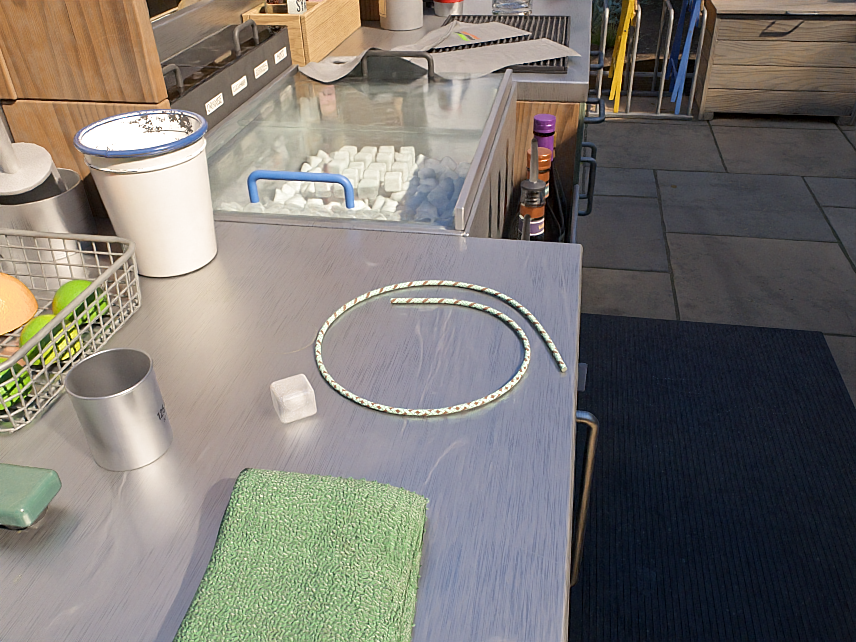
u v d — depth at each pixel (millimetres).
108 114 735
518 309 637
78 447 507
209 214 701
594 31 4553
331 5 1371
